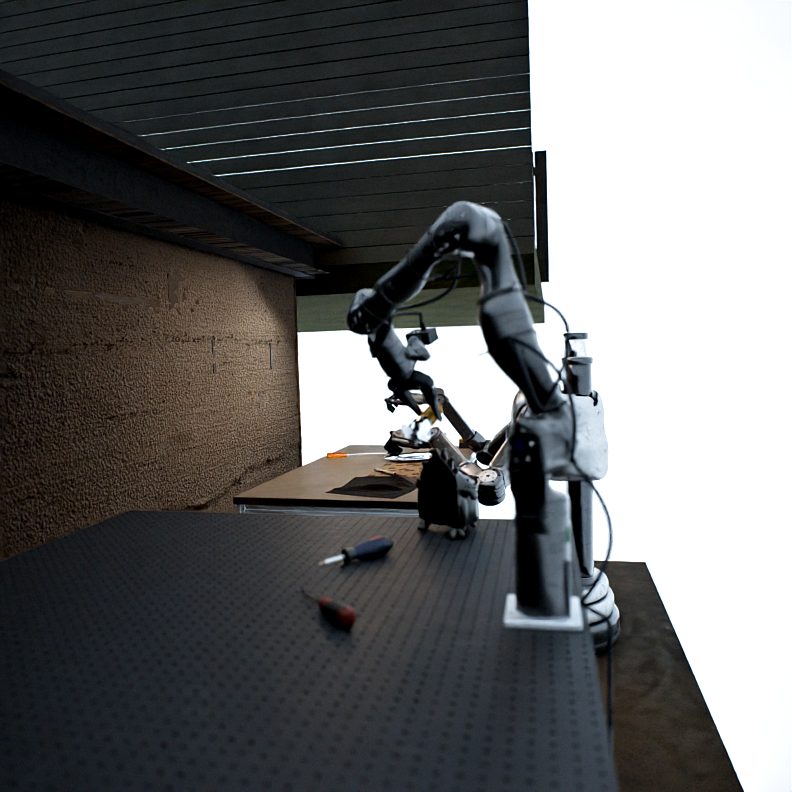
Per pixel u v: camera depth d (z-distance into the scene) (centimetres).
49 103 186.6
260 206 325.3
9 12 493.5
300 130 450.5
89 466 239.2
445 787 70.9
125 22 473.3
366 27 436.2
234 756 77.5
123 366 259.6
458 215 123.0
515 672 96.7
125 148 226.5
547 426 111.1
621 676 277.6
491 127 423.3
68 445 228.8
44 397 218.1
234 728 83.5
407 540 166.4
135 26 471.8
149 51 470.7
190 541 170.8
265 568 147.4
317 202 451.3
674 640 309.7
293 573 143.5
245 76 456.4
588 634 108.2
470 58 423.2
